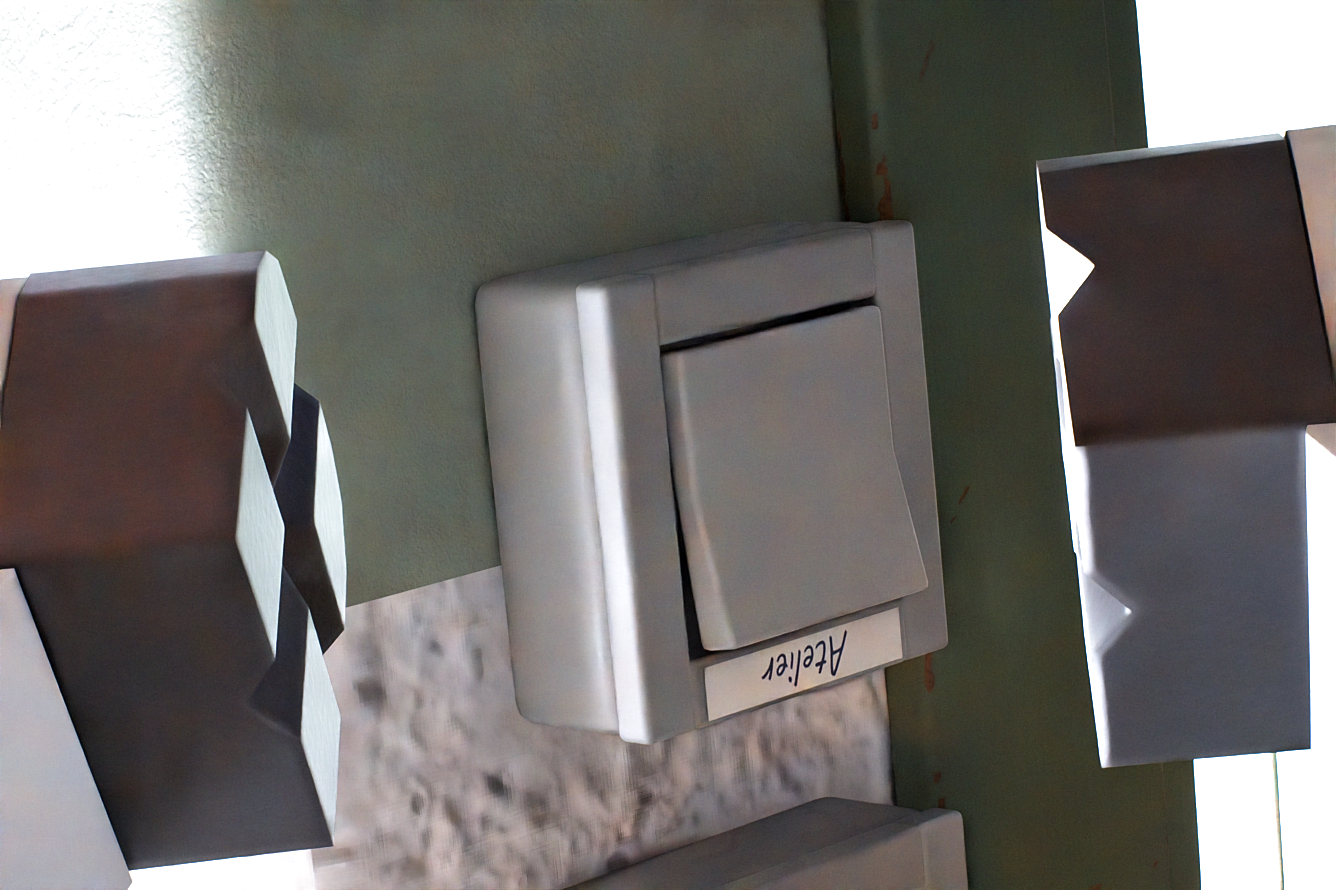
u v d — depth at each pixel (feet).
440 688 2.034
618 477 1.971
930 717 2.251
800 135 2.204
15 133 2.046
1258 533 0.451
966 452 2.258
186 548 0.450
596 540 1.994
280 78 1.942
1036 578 2.308
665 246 2.099
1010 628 2.293
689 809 2.167
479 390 2.043
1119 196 0.468
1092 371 0.449
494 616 2.058
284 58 1.942
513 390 2.016
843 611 2.051
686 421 1.989
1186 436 0.440
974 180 2.252
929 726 2.252
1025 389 2.292
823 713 2.240
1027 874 2.316
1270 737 0.478
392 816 2.015
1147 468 0.444
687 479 1.995
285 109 1.945
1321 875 6.962
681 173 2.139
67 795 0.473
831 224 2.127
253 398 0.480
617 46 2.101
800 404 2.045
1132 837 2.385
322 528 0.507
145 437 0.463
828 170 2.221
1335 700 0.464
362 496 1.990
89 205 2.009
